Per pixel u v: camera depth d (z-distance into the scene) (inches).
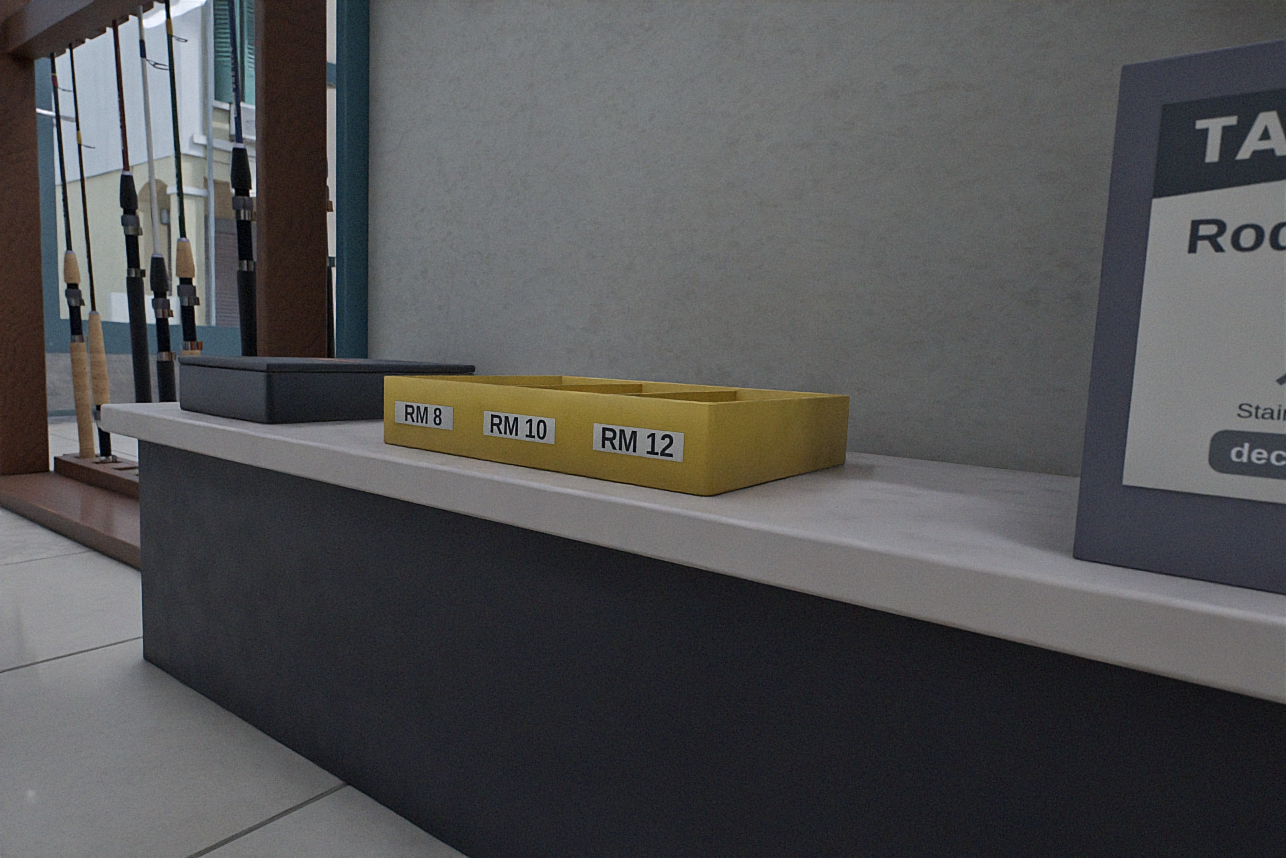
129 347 113.17
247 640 24.80
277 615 23.61
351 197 35.05
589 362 28.50
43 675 27.99
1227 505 9.80
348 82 34.41
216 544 25.65
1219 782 9.99
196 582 26.67
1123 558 10.52
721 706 14.39
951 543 11.56
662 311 26.47
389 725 20.55
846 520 12.90
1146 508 10.33
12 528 48.09
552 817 17.17
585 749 16.46
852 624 12.79
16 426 58.98
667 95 25.84
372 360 30.17
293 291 35.92
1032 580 10.08
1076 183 19.04
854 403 22.68
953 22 20.48
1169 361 10.07
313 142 36.03
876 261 22.05
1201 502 9.96
